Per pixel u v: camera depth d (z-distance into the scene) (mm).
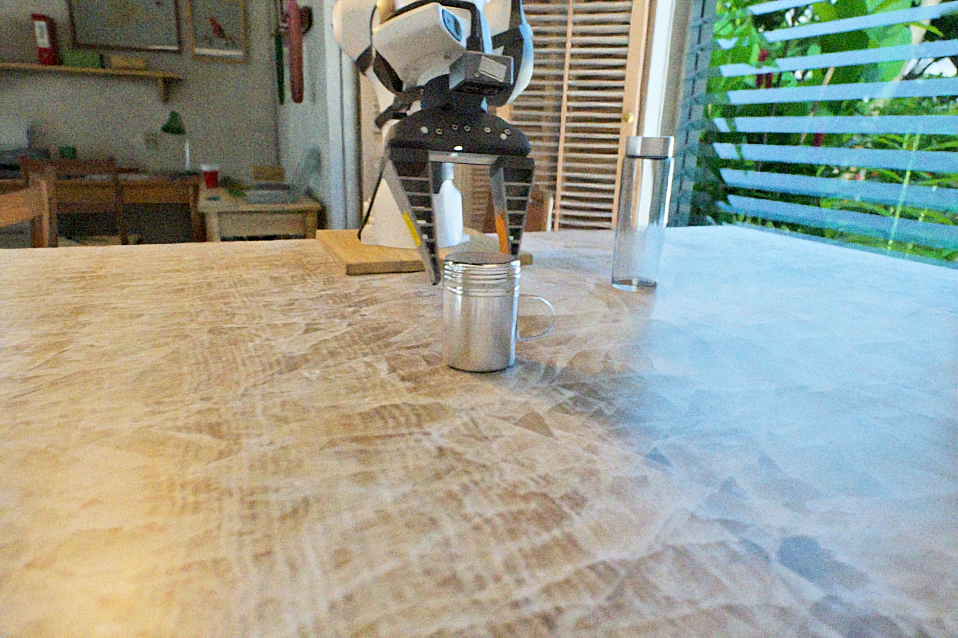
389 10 611
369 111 2480
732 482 368
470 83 496
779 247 1207
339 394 471
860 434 435
